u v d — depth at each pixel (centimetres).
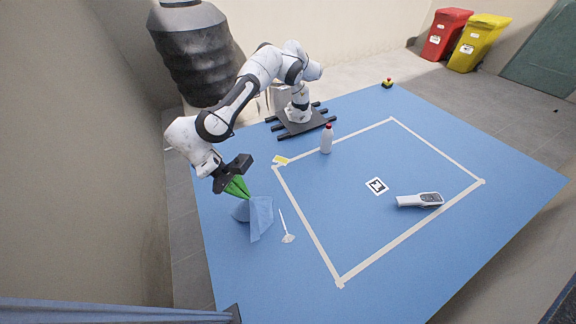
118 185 123.3
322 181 99.8
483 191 94.8
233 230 82.8
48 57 108.3
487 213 87.0
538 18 290.4
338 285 68.9
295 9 283.8
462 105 289.1
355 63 398.1
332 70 376.3
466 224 83.6
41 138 84.9
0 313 14.4
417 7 393.2
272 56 64.2
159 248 139.7
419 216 86.3
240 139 122.5
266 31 284.7
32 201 71.5
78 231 84.4
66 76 116.6
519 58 322.1
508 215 86.2
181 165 213.6
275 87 221.6
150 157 186.7
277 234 81.5
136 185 143.4
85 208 92.5
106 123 137.7
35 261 65.1
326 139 103.8
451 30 347.4
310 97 308.6
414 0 377.8
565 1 265.1
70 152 97.1
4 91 77.4
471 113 274.9
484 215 86.3
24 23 101.3
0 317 14.0
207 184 99.2
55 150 89.3
